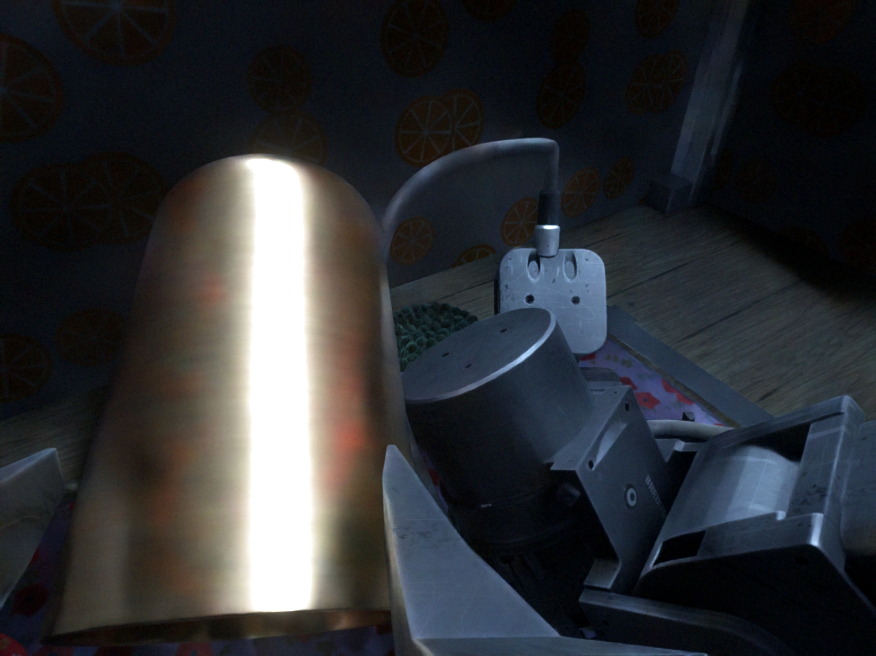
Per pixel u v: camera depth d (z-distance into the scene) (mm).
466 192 618
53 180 409
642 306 611
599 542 190
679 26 664
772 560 143
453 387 191
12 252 418
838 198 668
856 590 134
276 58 448
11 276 425
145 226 458
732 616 157
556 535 196
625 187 758
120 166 427
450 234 635
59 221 424
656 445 215
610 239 719
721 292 634
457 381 194
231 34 423
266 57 444
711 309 609
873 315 606
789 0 647
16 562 110
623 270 665
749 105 718
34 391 477
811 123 667
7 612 353
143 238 462
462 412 188
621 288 637
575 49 600
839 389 519
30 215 412
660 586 170
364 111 509
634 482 201
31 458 117
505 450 190
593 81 635
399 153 549
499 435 189
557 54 591
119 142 419
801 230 713
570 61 604
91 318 472
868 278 660
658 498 210
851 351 560
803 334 579
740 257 691
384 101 514
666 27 654
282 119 474
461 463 197
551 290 267
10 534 108
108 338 488
